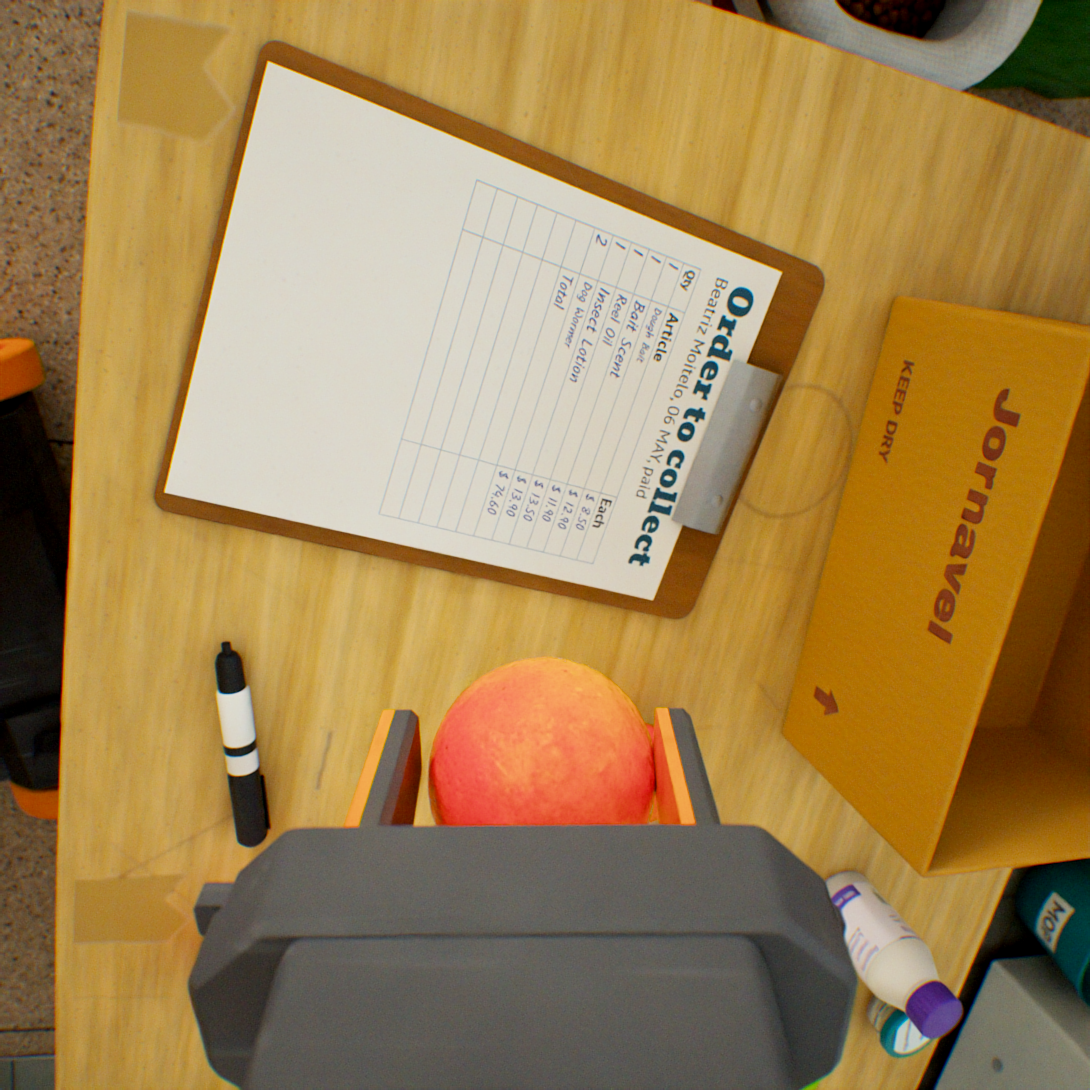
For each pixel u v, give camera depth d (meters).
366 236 0.457
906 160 0.536
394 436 0.495
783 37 0.490
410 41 0.438
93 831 0.525
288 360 0.466
